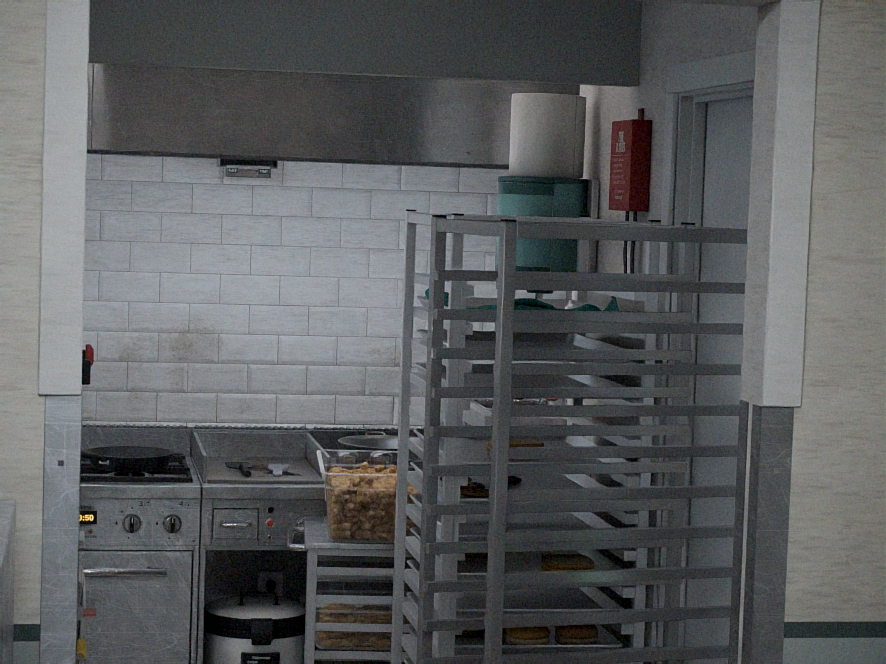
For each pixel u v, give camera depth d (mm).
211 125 5713
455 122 5832
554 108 5123
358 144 5789
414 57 4717
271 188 6846
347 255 6904
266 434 6811
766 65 3064
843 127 3040
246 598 6473
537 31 4762
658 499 4138
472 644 4629
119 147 5674
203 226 6814
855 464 3082
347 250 6905
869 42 3037
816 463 3071
